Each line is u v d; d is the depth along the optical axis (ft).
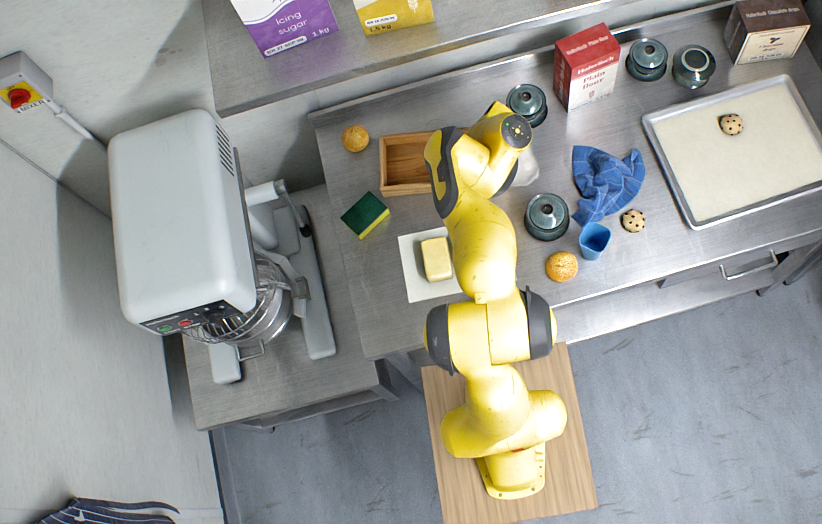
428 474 8.023
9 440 4.547
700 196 5.563
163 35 4.854
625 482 7.713
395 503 7.965
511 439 4.546
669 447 7.767
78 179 6.236
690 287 7.652
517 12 4.175
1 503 4.260
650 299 7.670
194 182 4.980
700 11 5.896
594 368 8.161
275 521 8.061
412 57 4.223
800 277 7.832
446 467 5.723
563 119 5.943
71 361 5.638
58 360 5.449
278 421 7.904
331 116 6.096
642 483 7.684
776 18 5.454
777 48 5.695
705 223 5.490
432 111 6.124
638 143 5.789
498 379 3.837
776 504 7.402
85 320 6.049
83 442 5.461
